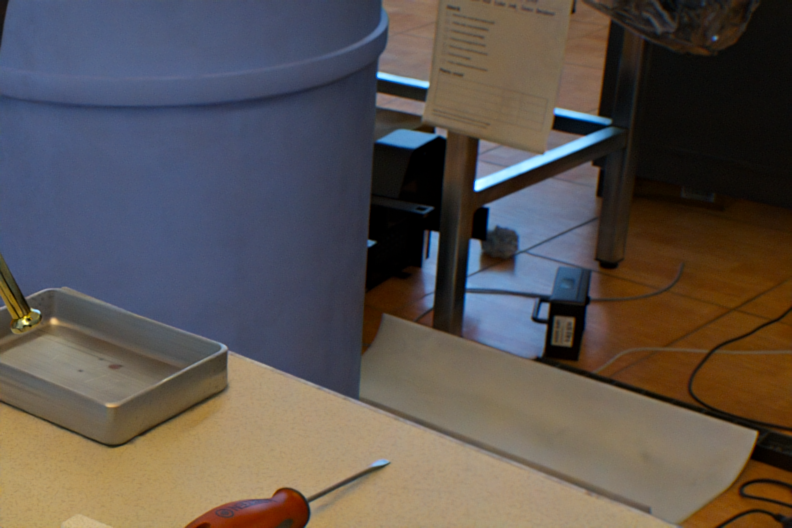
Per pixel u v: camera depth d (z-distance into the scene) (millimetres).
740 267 2936
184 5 1433
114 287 1555
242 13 1445
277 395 761
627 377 2555
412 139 2792
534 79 2356
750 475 2266
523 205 3276
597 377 2510
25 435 735
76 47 1466
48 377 780
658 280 2899
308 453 709
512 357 2492
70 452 718
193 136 1485
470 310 2815
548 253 3037
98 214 1528
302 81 1489
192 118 1477
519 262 3003
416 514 659
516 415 2445
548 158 2710
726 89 3035
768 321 2710
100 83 1465
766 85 2978
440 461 698
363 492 676
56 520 665
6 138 1547
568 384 2430
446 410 2473
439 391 2530
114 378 776
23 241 1581
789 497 2210
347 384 1715
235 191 1515
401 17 4746
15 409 759
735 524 2152
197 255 1535
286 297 1586
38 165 1534
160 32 1443
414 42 4481
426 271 2983
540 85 2352
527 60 2353
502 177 2635
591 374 2506
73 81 1473
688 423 2307
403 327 2630
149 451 716
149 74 1461
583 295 2595
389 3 4912
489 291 2887
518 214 3231
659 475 2271
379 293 2899
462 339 2552
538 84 2354
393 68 4251
